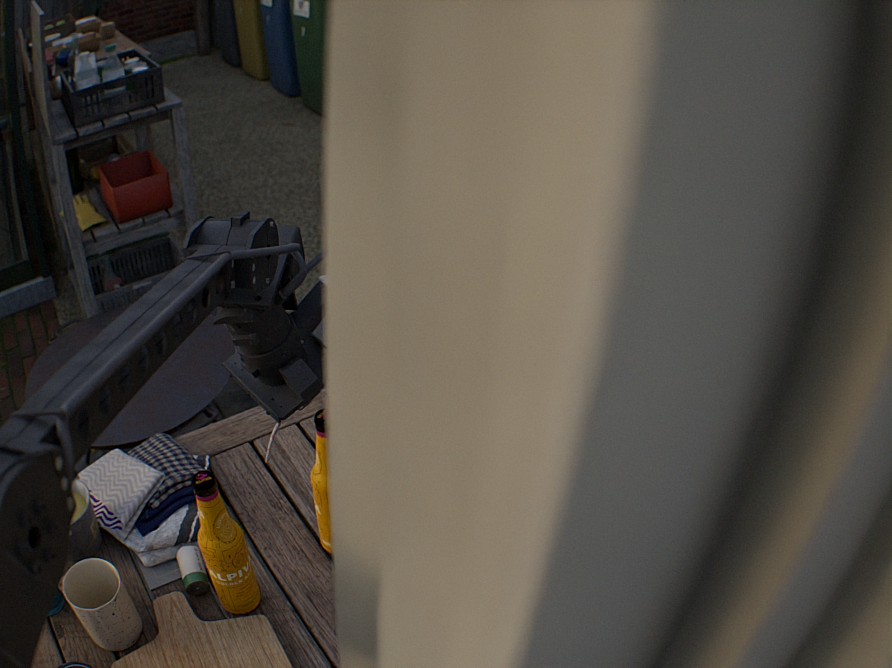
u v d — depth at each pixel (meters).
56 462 0.318
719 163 0.065
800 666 0.122
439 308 0.138
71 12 5.030
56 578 0.302
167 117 2.148
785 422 0.095
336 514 0.285
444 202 0.126
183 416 1.669
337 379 0.244
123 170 2.437
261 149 4.089
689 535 0.102
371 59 0.178
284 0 4.366
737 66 0.060
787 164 0.069
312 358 0.763
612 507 0.089
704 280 0.073
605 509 0.089
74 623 0.837
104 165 2.380
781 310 0.085
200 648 0.813
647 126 0.061
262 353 0.712
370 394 0.243
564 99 0.102
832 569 0.101
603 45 0.090
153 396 1.692
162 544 0.921
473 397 0.145
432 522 0.170
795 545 0.090
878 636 0.101
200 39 5.917
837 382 0.082
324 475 0.887
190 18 7.012
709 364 0.080
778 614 0.099
